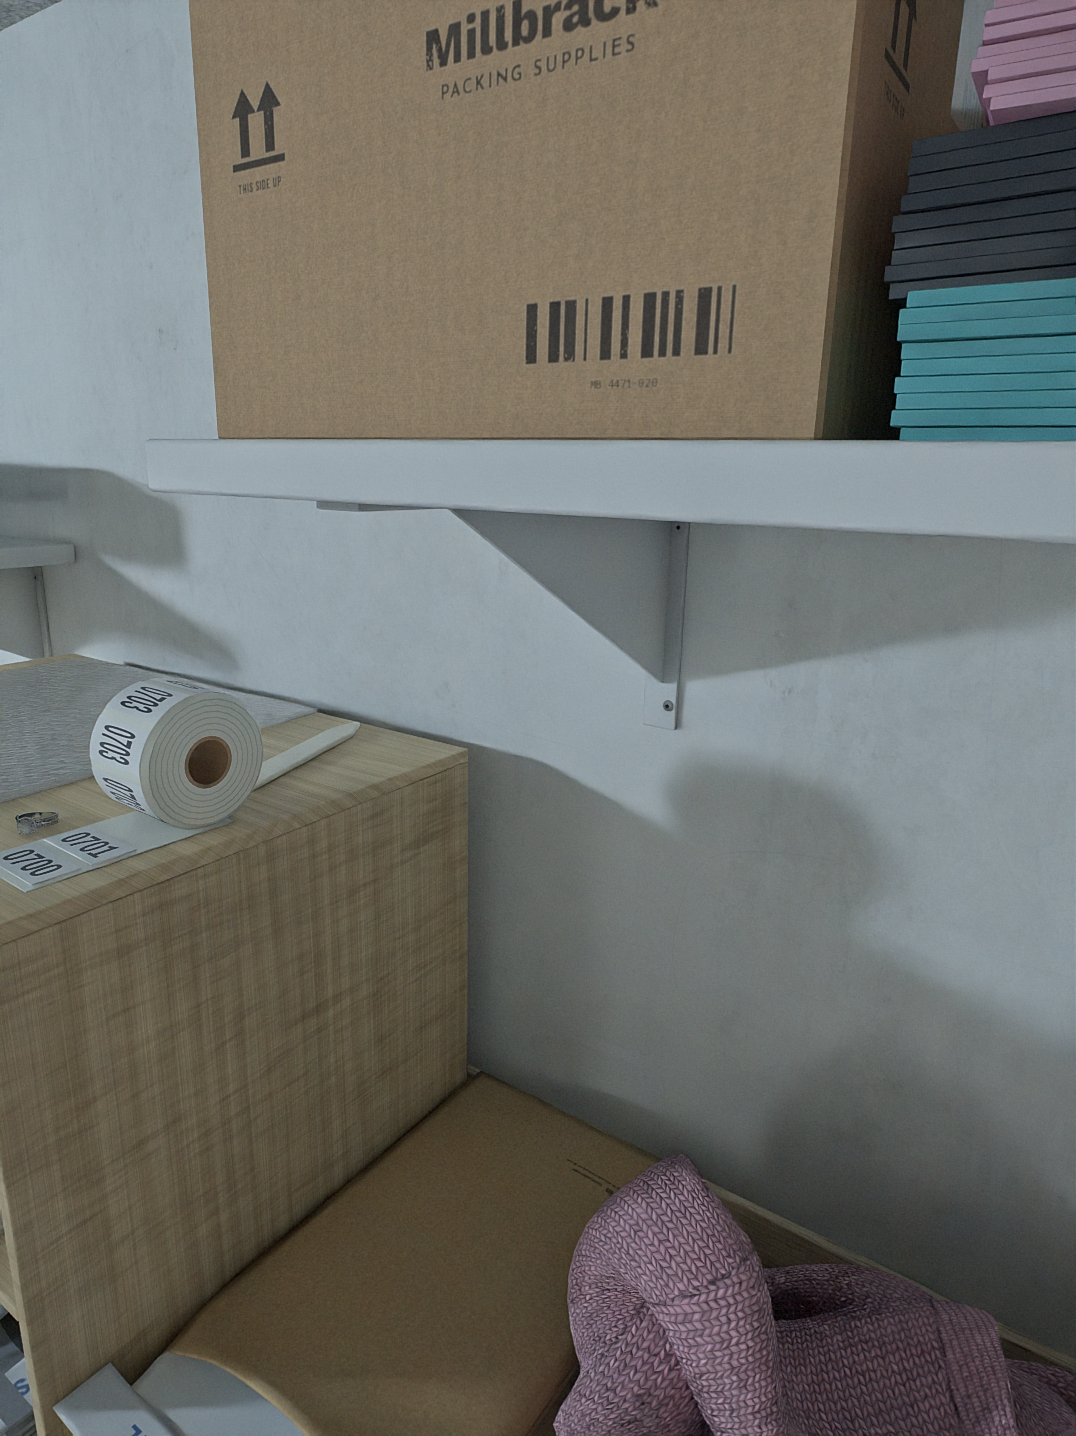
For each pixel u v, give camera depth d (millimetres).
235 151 309
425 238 273
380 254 284
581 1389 378
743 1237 383
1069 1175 468
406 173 272
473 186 260
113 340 788
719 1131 589
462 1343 452
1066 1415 403
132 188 733
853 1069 526
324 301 300
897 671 466
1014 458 175
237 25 297
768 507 205
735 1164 588
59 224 799
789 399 223
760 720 515
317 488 286
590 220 243
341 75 278
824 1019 530
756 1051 561
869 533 460
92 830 453
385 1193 545
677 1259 380
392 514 643
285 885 487
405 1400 422
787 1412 374
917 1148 513
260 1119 501
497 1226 520
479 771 646
